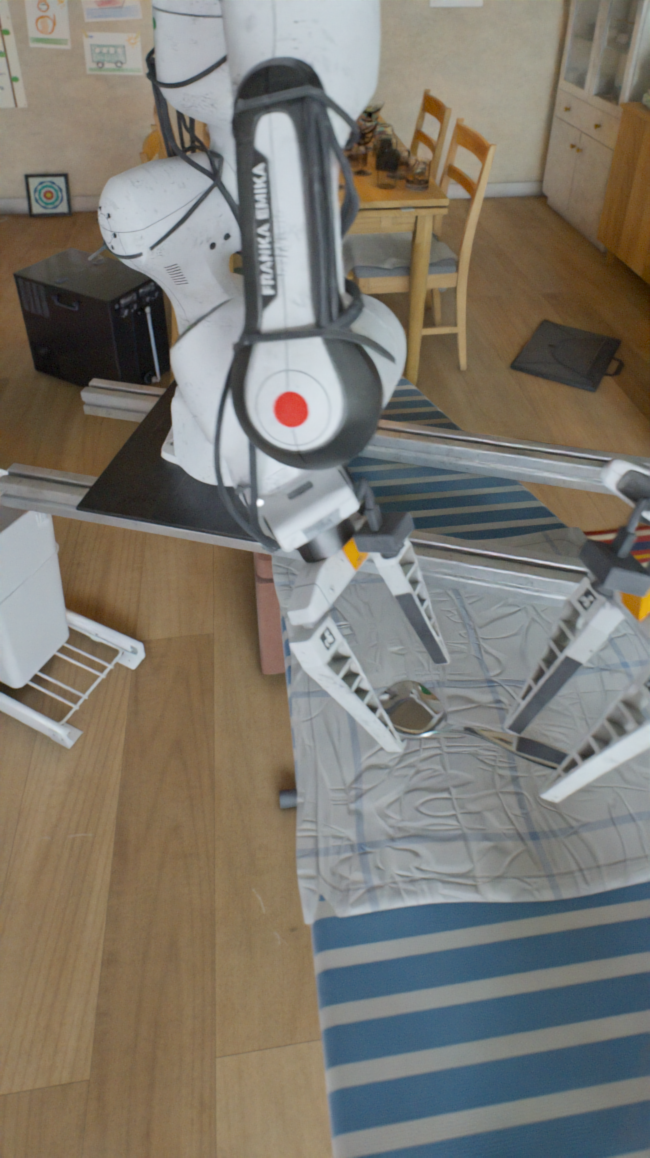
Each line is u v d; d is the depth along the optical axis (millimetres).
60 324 2692
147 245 722
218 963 1285
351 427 466
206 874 1403
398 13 4135
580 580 801
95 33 3975
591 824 625
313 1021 1220
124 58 4057
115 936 1316
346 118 473
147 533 2164
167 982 1261
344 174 461
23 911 1347
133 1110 1127
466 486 992
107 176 4366
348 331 466
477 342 3149
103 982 1260
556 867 597
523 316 3358
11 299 3435
